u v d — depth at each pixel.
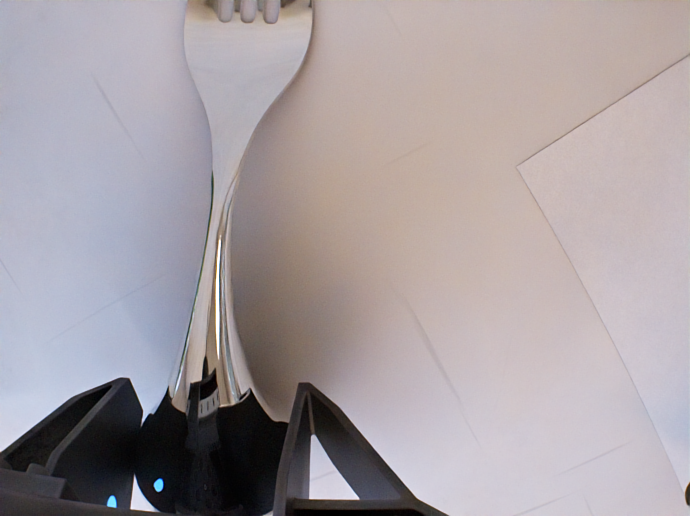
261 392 0.139
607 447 0.158
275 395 0.159
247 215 0.140
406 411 0.158
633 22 0.117
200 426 0.114
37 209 0.144
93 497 0.108
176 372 0.118
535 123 0.128
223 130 0.122
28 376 0.165
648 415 0.154
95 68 0.130
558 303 0.143
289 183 0.137
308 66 0.127
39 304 0.155
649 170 0.129
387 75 0.126
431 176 0.134
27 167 0.140
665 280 0.138
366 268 0.143
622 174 0.130
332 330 0.150
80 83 0.131
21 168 0.140
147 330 0.154
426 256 0.141
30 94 0.133
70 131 0.136
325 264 0.144
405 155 0.133
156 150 0.136
